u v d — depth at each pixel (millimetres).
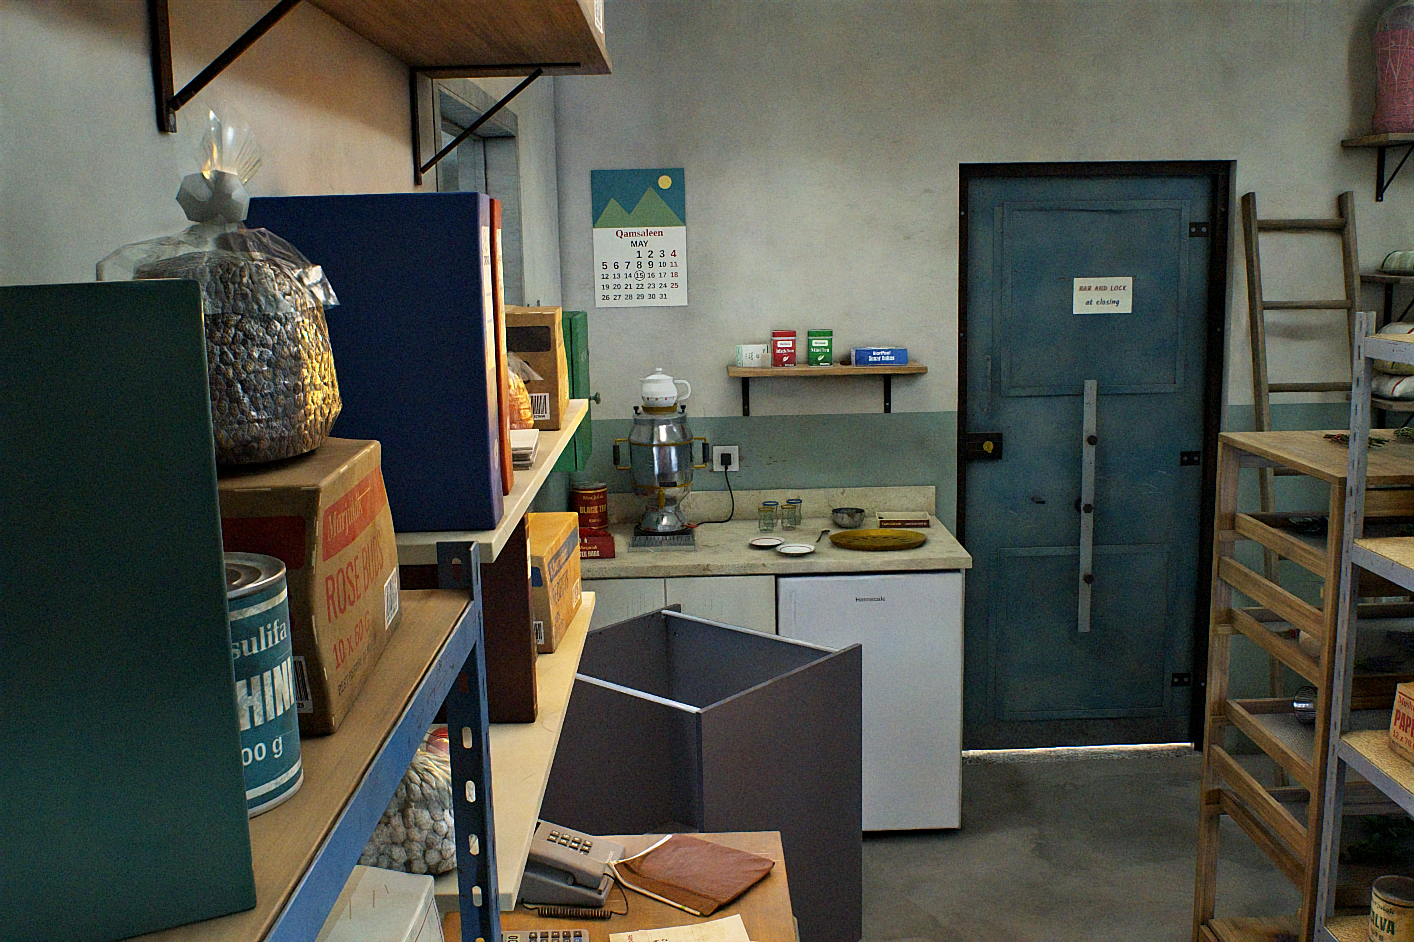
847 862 3133
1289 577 4435
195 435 515
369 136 1723
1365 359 2272
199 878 539
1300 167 4204
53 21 855
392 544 955
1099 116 4168
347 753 728
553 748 1586
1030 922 3462
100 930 522
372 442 931
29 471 488
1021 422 4425
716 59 4120
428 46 1779
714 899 2088
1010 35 4121
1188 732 4622
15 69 805
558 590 1981
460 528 1205
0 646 491
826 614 3825
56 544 496
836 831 3083
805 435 4326
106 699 512
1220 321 4334
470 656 1092
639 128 4153
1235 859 3774
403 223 1158
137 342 500
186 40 1090
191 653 526
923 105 4154
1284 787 2993
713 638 3325
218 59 1027
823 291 4248
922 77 4139
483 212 1181
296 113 1400
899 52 4125
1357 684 2444
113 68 947
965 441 4389
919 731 3890
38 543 492
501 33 1689
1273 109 4172
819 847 3035
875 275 4242
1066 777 4397
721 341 4270
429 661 891
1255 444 2720
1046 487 4464
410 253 1163
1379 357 2186
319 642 753
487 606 1629
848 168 4184
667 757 3486
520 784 1464
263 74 1291
